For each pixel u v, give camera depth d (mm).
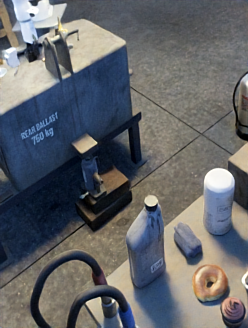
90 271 2226
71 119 2220
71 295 2135
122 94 2400
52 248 2381
